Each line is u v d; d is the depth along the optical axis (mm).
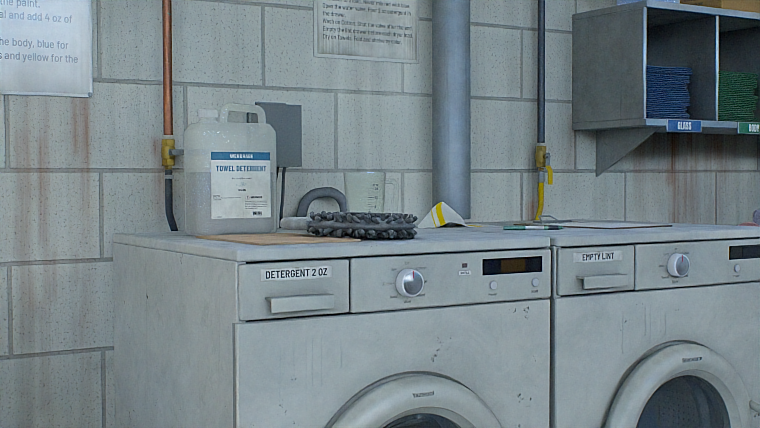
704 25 3060
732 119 3139
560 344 2155
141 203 2449
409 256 1954
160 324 2095
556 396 2154
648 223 2739
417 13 2829
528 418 2117
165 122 2426
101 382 2412
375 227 2000
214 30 2532
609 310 2224
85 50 2367
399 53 2803
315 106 2680
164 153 2423
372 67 2765
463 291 2018
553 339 2154
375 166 2779
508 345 2085
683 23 3127
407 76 2823
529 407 2117
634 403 2207
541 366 2131
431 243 1980
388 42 2784
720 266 2394
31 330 2326
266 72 2606
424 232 2318
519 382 2102
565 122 3118
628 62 2926
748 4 3138
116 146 2415
